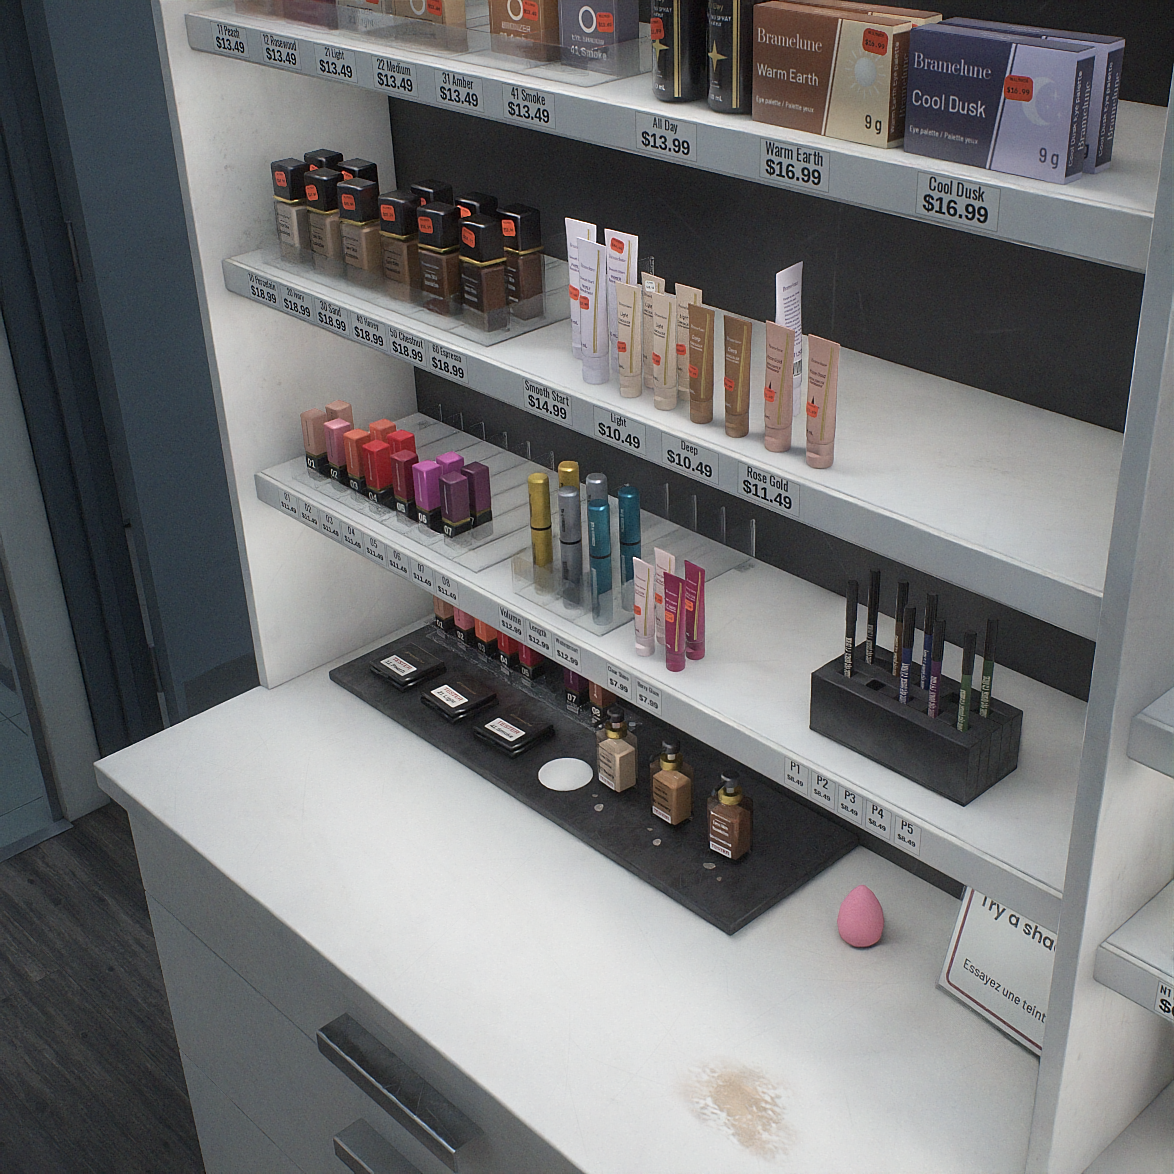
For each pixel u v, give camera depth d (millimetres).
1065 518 1065
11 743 3312
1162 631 978
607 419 1254
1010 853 1131
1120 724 982
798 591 1458
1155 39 1054
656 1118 1274
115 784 1692
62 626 2920
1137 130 1015
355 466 1622
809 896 1495
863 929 1416
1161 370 865
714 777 1637
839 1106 1278
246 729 1765
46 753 3017
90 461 2824
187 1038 1904
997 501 1090
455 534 1537
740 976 1407
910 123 979
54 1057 2550
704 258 1424
